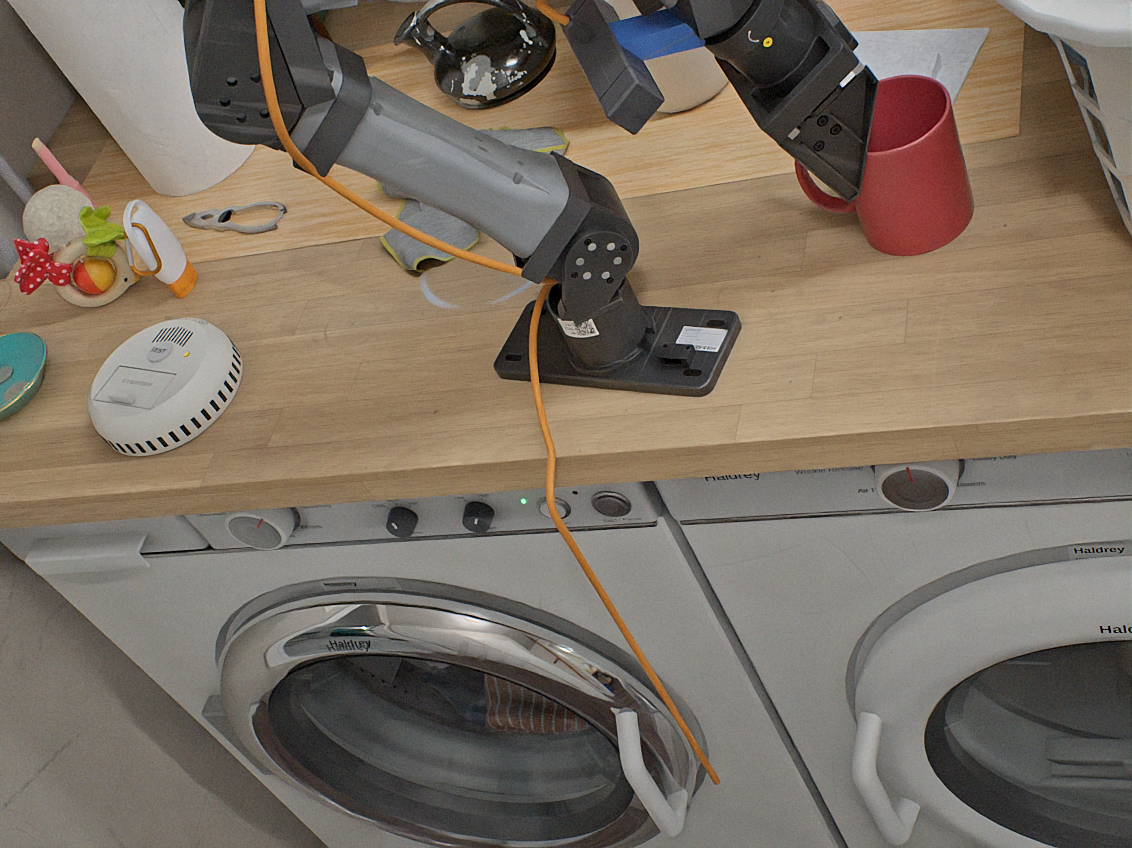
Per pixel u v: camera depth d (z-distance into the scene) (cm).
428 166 96.1
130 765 172.9
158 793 176.9
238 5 84.7
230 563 145.8
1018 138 112.5
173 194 151.1
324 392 123.2
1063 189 107.4
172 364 126.4
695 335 110.0
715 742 154.5
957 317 103.3
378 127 93.6
